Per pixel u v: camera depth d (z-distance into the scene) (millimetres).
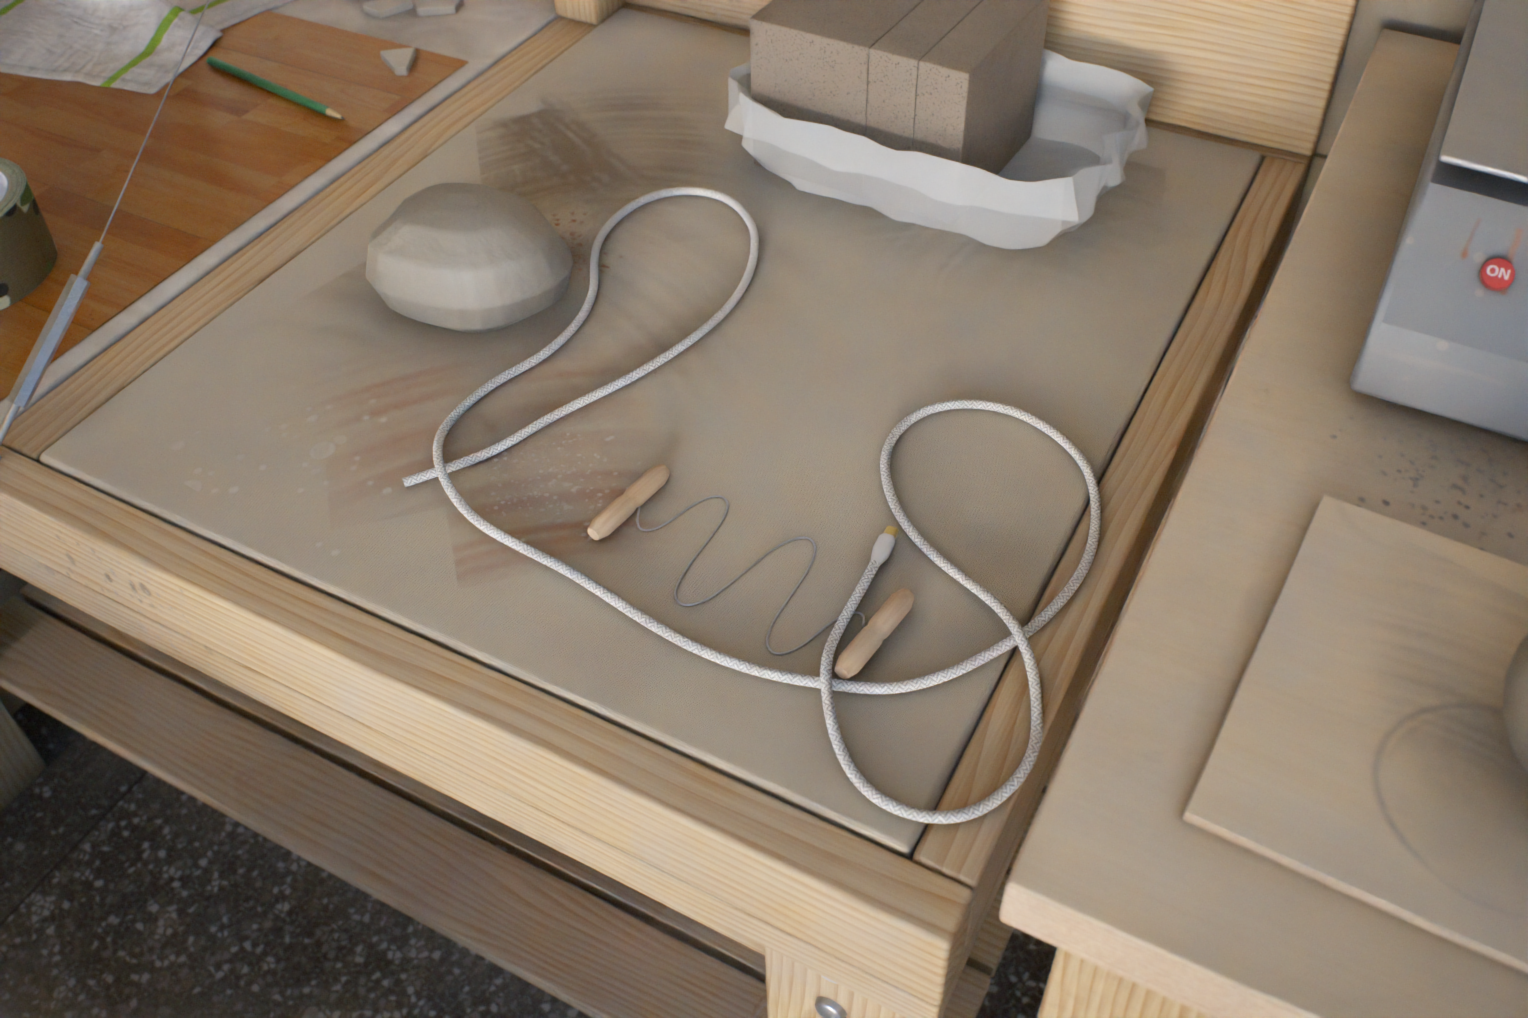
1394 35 872
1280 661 508
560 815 650
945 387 786
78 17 1168
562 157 979
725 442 758
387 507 727
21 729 1489
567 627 664
